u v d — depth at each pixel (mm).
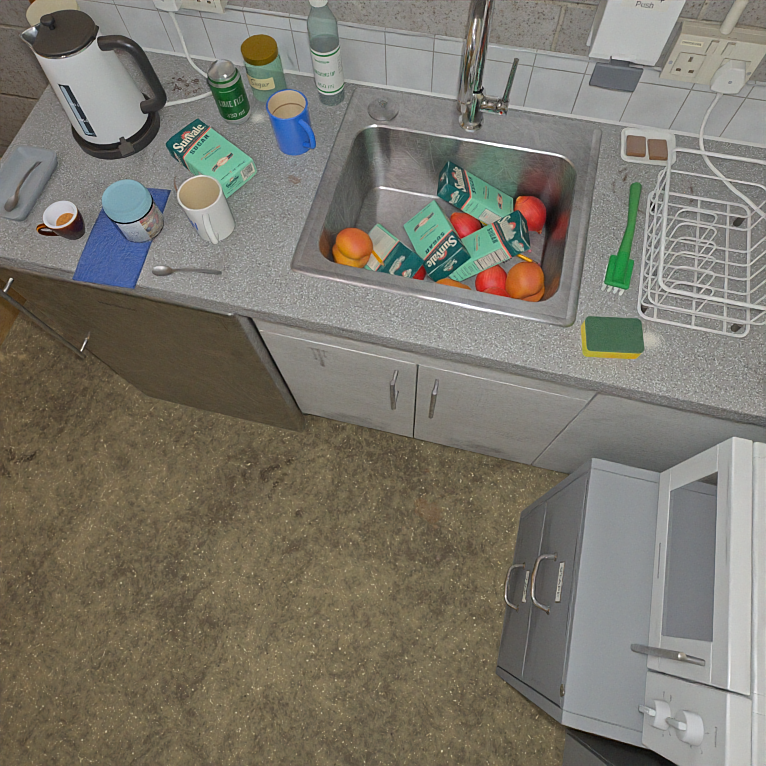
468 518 1747
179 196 1003
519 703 1555
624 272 977
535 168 1172
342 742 1532
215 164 1090
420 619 1642
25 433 1896
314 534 1742
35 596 1698
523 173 1191
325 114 1191
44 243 1087
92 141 1134
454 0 1017
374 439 1851
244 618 1658
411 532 1736
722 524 801
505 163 1180
